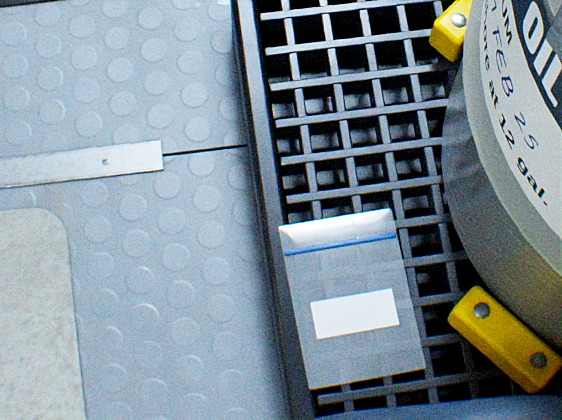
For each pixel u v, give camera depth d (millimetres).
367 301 876
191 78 1042
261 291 963
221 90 1040
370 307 874
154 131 1017
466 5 951
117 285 954
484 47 721
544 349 832
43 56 1038
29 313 933
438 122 1036
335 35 1064
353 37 975
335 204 928
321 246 891
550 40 504
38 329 928
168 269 964
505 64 666
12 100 1017
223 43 1060
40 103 1018
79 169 993
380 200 939
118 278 956
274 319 881
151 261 966
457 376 858
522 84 640
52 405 901
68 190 986
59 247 961
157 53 1050
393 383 854
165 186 996
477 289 849
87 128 1012
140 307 947
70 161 995
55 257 957
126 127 1016
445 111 964
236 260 973
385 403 853
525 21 614
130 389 916
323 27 978
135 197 989
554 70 588
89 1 1066
